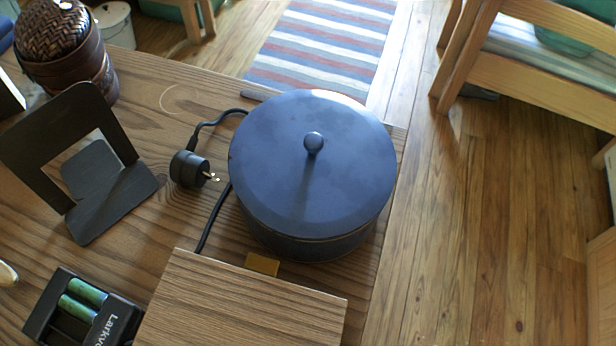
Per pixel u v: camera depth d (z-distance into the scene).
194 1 1.646
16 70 0.538
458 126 1.574
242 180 0.346
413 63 1.781
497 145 1.527
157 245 0.392
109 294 0.331
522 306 1.167
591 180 1.450
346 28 1.903
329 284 0.376
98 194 0.420
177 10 1.826
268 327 0.285
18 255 0.378
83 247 0.387
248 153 0.362
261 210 0.330
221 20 1.918
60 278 0.341
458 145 1.518
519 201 1.383
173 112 0.493
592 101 1.255
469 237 1.297
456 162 1.471
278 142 0.369
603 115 1.278
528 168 1.469
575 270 1.235
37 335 0.311
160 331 0.280
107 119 0.375
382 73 1.734
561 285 1.205
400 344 1.101
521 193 1.403
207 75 0.533
